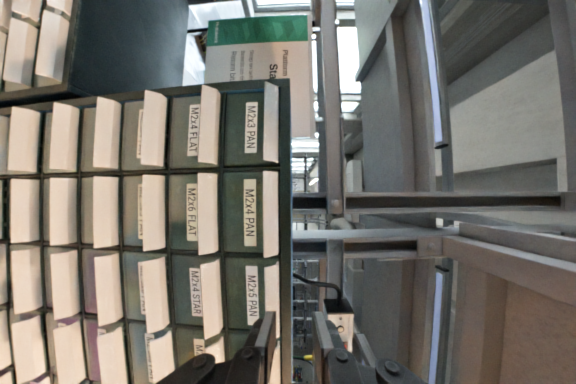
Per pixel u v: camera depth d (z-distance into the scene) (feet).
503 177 5.720
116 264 0.391
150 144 0.361
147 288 0.353
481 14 4.458
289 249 0.376
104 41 0.489
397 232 0.993
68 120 0.385
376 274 1.876
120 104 0.399
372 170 2.018
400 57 1.275
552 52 3.610
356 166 16.603
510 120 4.618
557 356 0.476
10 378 0.401
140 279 0.390
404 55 1.274
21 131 0.379
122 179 0.402
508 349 0.612
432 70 2.280
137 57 0.616
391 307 1.536
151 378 0.390
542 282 0.466
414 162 1.265
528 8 4.150
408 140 1.265
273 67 0.929
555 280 0.438
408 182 1.261
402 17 1.278
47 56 0.381
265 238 0.341
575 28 0.934
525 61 4.866
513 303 0.609
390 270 1.591
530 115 4.140
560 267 0.431
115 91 0.540
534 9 4.155
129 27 0.570
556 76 3.584
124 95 0.397
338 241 0.894
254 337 0.254
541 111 3.910
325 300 0.845
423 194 0.892
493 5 4.057
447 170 2.209
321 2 0.892
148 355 0.391
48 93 0.413
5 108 0.413
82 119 0.408
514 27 4.727
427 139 1.120
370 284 2.018
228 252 0.392
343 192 0.877
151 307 0.355
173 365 0.388
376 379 0.170
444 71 2.221
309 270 22.845
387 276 1.640
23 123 0.381
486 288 0.638
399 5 1.198
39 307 0.410
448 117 2.212
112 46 0.516
